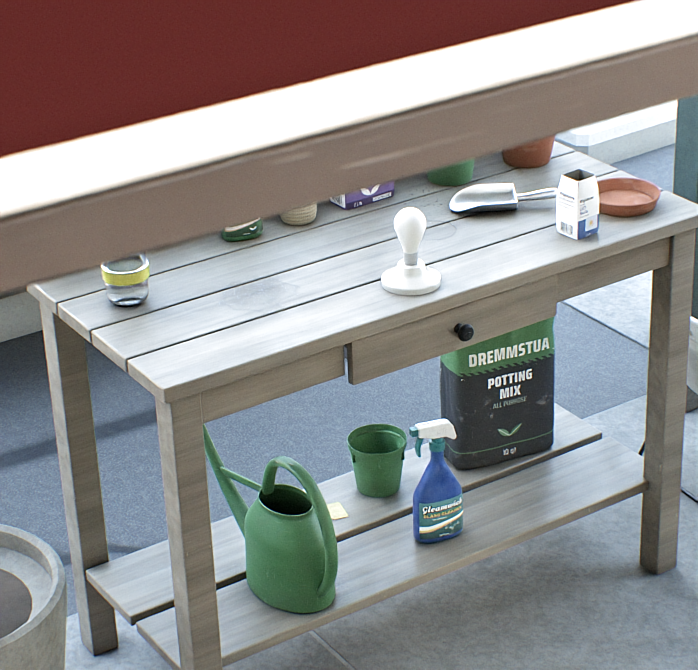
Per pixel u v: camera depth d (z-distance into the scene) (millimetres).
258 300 3357
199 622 3324
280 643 3514
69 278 3471
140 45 524
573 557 4096
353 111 575
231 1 535
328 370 3290
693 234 3682
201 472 3199
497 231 3598
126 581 3678
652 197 3698
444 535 3760
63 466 3656
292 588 3532
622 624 3867
